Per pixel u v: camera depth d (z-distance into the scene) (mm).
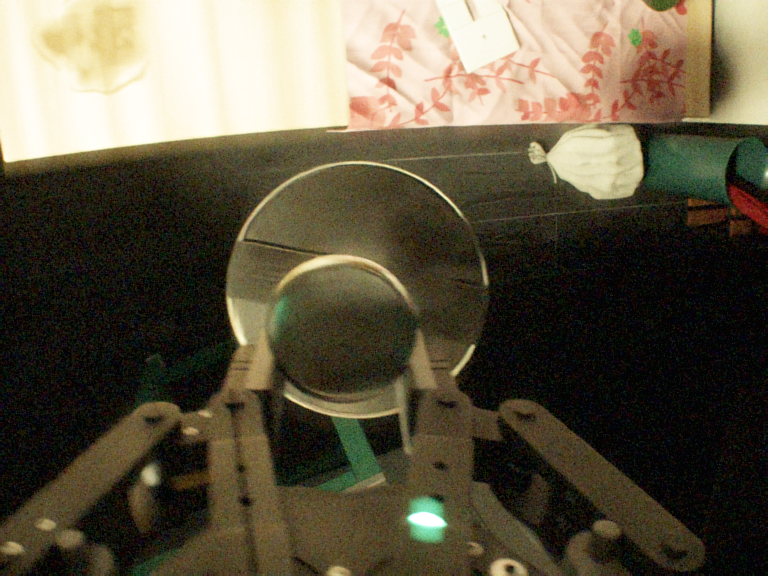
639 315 1848
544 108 553
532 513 124
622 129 1458
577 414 1891
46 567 83
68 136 435
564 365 1807
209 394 1477
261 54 464
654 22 564
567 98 558
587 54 552
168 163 1280
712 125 1721
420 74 509
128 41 427
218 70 457
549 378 1804
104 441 111
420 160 1464
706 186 1340
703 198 1394
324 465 1408
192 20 438
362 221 239
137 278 1335
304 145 1365
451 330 242
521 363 1751
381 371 146
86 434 1403
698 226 1731
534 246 1642
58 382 1343
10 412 1323
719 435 2201
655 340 1907
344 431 770
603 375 1875
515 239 1616
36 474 1390
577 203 1644
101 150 1224
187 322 1404
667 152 1460
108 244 1290
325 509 100
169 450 119
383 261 241
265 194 1372
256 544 81
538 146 1509
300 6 461
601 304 1782
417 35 497
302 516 98
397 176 237
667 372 1975
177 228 1331
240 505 93
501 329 1691
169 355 1414
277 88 477
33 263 1245
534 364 1768
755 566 2701
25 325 1278
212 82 459
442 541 83
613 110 578
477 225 1567
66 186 1221
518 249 1628
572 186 1623
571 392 1851
